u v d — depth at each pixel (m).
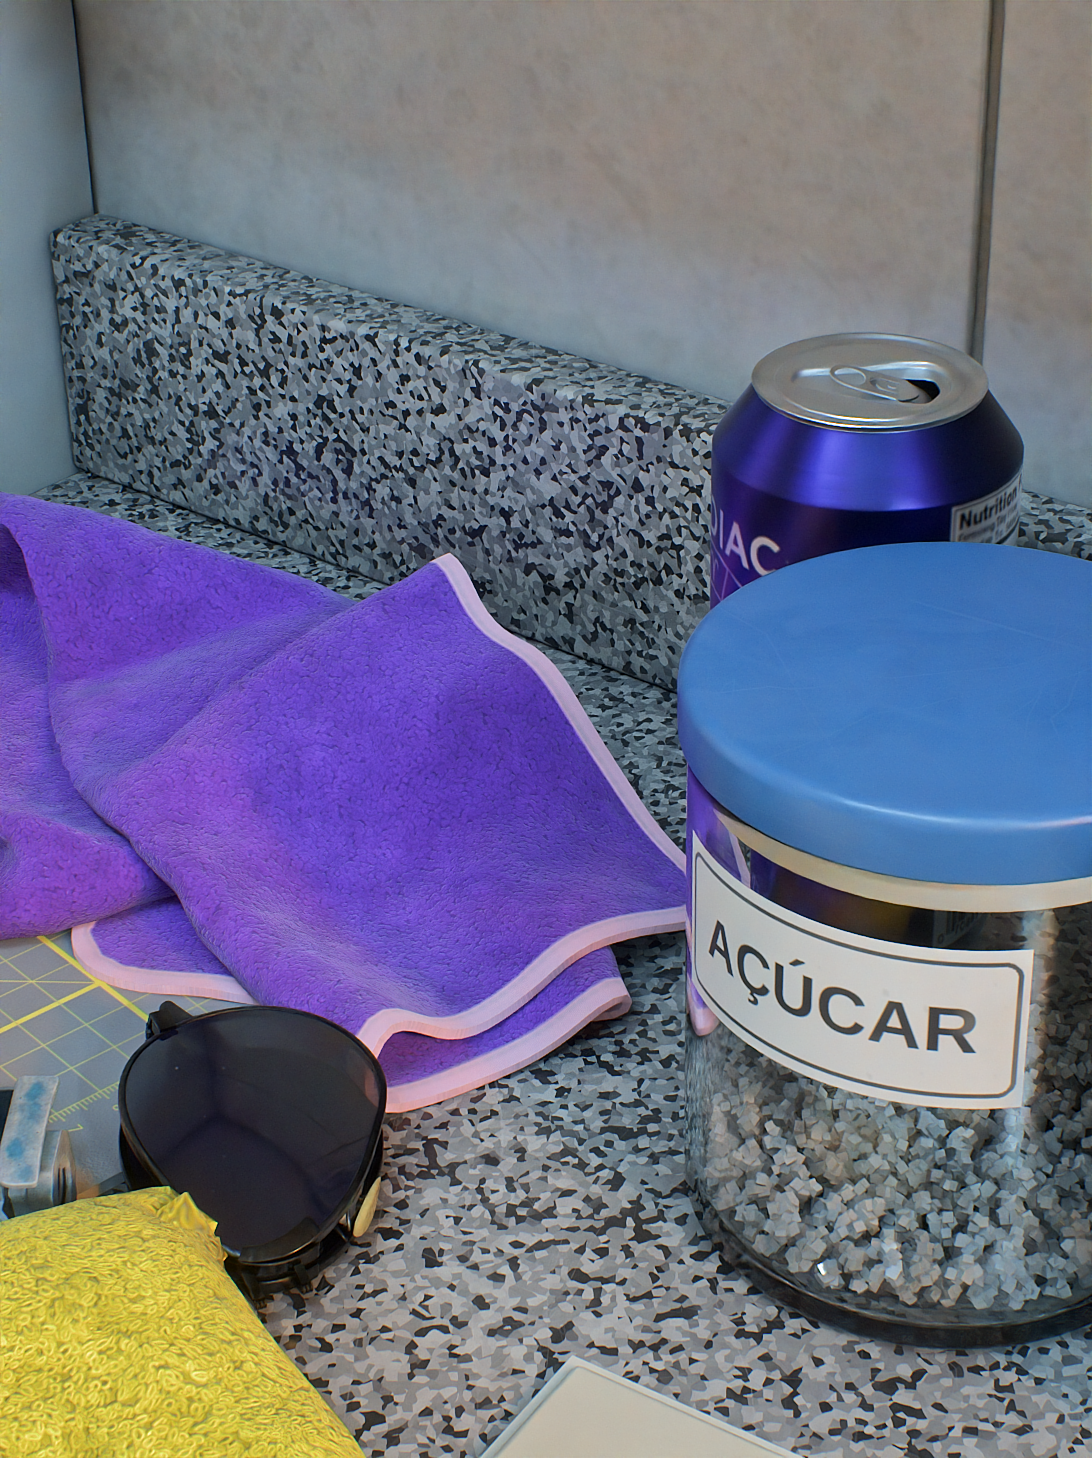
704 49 0.615
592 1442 0.451
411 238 0.696
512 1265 0.495
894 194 0.598
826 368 0.533
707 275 0.640
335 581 0.724
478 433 0.676
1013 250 0.584
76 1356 0.418
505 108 0.659
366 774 0.593
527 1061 0.542
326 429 0.711
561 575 0.677
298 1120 0.500
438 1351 0.476
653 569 0.657
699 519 0.641
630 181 0.643
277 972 0.543
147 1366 0.416
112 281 0.742
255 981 0.546
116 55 0.739
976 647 0.463
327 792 0.590
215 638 0.666
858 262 0.611
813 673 0.456
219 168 0.731
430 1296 0.488
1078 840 0.420
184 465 0.754
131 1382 0.414
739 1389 0.467
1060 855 0.421
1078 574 0.485
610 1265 0.494
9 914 0.570
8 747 0.643
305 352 0.704
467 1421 0.462
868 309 0.614
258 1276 0.490
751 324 0.637
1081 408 0.589
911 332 0.609
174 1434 0.407
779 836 0.434
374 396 0.695
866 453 0.509
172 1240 0.438
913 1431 0.458
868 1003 0.439
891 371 0.535
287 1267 0.482
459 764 0.595
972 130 0.579
